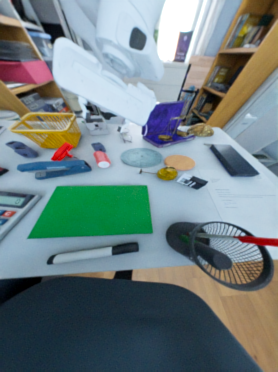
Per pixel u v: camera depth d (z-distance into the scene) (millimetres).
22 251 161
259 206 234
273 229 203
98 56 412
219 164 323
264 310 590
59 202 197
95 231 169
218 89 1130
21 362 104
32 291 200
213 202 235
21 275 144
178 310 182
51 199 200
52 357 109
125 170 284
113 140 378
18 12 728
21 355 109
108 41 155
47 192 228
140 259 162
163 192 245
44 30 943
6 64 679
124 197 212
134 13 137
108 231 170
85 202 200
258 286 82
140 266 157
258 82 926
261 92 973
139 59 164
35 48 786
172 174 244
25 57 715
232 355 123
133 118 256
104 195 212
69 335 131
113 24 142
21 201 193
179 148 368
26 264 152
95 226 174
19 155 299
